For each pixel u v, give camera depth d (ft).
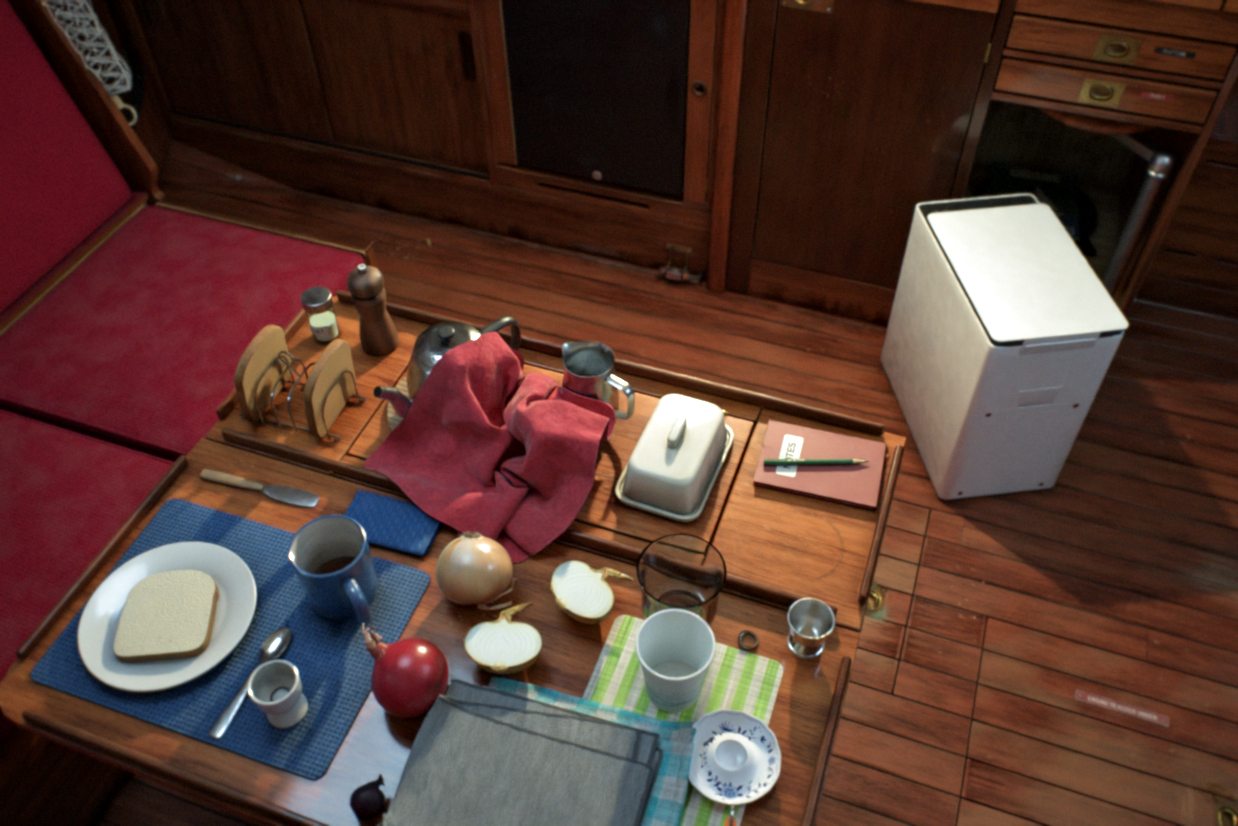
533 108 8.205
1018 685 6.297
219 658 3.686
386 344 4.759
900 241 7.832
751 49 7.167
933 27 6.633
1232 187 7.756
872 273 8.124
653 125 7.931
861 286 8.248
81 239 6.904
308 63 8.750
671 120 7.844
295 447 4.430
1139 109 6.545
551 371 4.720
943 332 6.840
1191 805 5.793
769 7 6.915
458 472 4.315
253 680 3.485
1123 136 7.067
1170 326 8.410
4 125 6.340
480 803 3.311
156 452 5.828
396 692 3.426
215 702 3.634
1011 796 5.839
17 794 5.086
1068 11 6.287
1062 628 6.555
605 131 8.121
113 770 5.754
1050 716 6.159
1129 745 6.032
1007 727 6.116
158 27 9.049
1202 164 7.714
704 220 8.413
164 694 3.657
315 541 3.829
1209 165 7.701
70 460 5.675
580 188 8.625
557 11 7.536
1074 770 5.936
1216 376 8.025
